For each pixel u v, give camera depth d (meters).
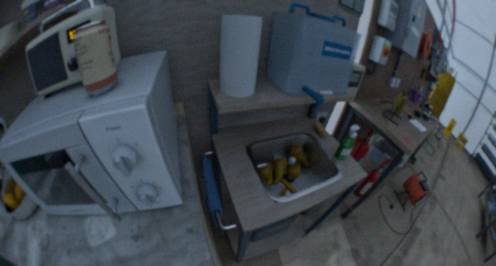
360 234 1.063
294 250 1.009
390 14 0.583
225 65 0.429
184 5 0.394
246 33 0.366
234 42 0.380
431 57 0.935
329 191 0.519
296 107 0.836
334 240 1.051
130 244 0.249
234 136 0.712
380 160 1.449
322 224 1.173
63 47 0.155
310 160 0.753
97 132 0.169
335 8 0.539
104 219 0.272
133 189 0.257
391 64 0.971
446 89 1.765
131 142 0.201
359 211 1.246
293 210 0.463
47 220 0.187
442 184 1.367
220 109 0.431
